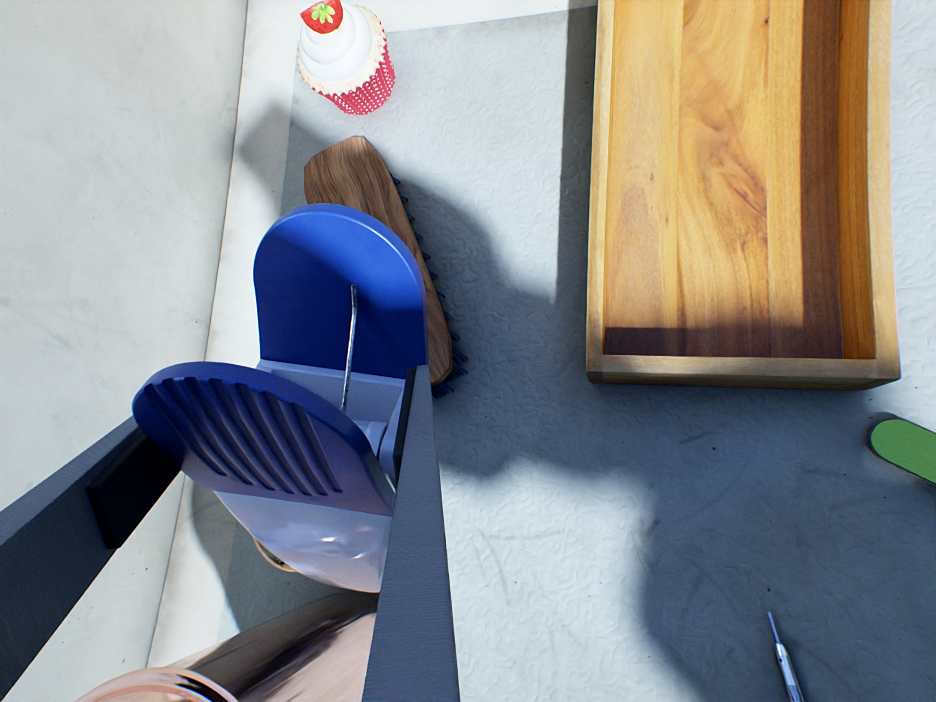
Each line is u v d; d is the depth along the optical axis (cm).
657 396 38.2
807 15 39.6
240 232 48.3
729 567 35.6
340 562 14.0
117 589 40.5
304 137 48.4
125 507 9.4
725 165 38.9
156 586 43.5
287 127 49.1
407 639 5.5
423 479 7.9
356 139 42.7
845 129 36.4
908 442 34.1
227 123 49.5
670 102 40.6
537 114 44.0
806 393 36.4
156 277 42.4
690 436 37.3
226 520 43.8
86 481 8.9
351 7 43.0
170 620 43.3
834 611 34.1
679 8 41.7
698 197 38.9
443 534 6.8
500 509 39.2
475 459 40.2
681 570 36.1
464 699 37.7
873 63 34.0
